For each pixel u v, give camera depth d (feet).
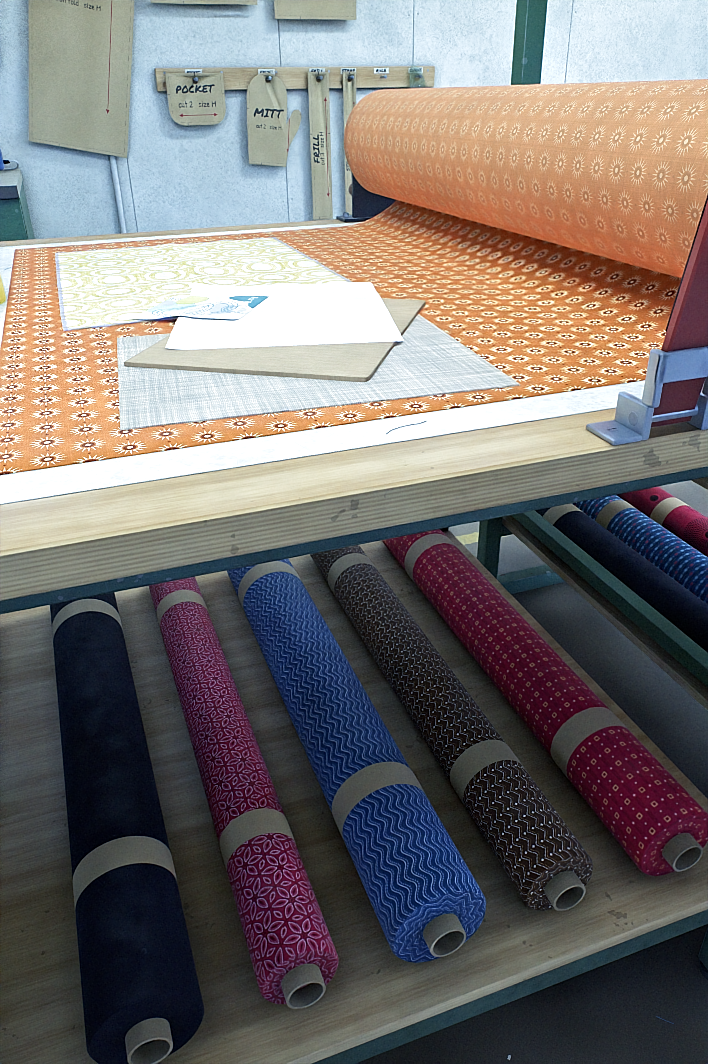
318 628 4.194
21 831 3.509
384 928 2.860
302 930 2.765
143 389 2.030
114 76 8.604
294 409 1.882
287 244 4.001
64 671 3.982
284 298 2.839
